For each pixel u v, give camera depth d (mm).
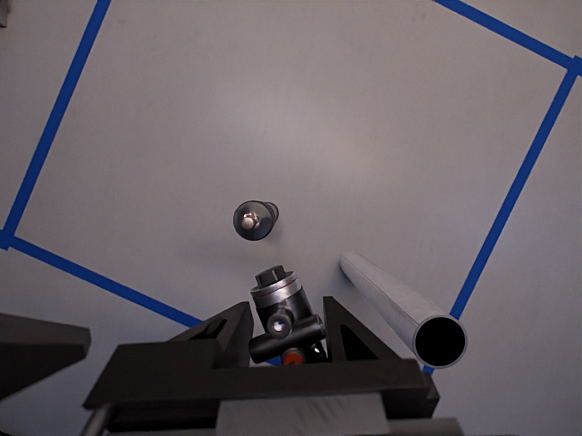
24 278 426
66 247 425
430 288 441
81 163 419
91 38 410
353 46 419
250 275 433
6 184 418
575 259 444
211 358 74
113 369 73
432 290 441
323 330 109
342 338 113
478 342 447
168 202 425
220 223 428
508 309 446
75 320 431
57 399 436
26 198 419
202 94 418
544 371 453
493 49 424
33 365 60
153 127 419
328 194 430
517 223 439
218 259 431
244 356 108
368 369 67
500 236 439
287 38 417
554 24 425
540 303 447
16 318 72
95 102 415
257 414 63
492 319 446
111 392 67
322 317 439
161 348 77
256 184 426
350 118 425
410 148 429
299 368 69
